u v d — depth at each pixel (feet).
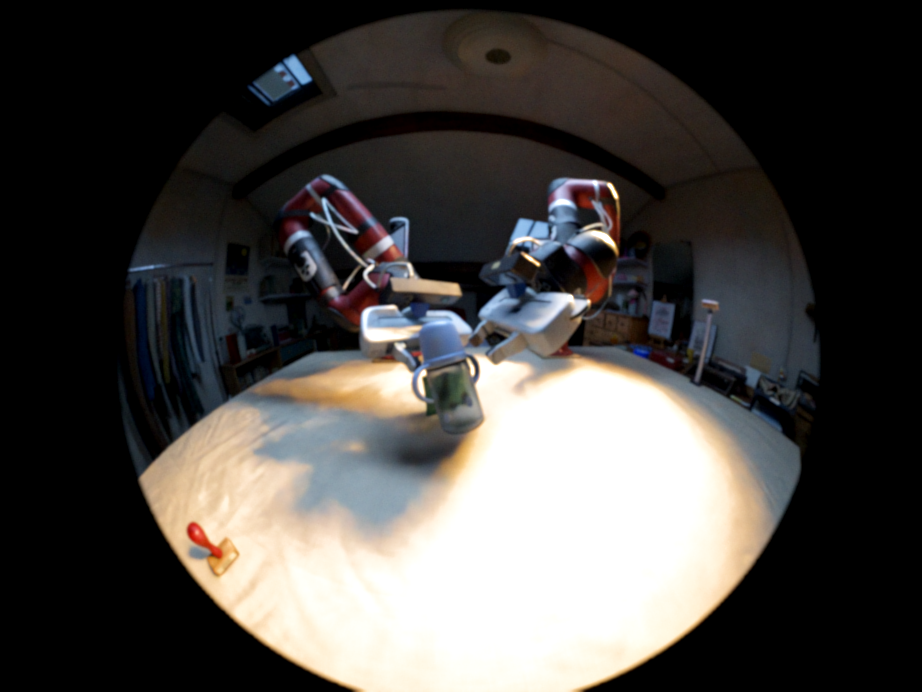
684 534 0.253
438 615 0.237
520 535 0.547
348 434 1.110
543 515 0.625
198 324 1.442
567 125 2.073
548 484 0.787
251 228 3.001
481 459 0.989
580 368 2.365
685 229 2.703
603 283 2.059
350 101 1.086
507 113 2.089
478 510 0.679
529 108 1.805
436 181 4.387
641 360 2.697
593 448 0.983
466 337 1.202
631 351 3.855
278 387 1.626
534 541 0.512
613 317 5.770
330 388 1.737
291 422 1.106
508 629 0.180
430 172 4.018
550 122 2.133
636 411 1.288
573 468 0.862
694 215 2.135
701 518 0.256
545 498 0.710
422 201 5.158
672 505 0.430
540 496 0.726
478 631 0.181
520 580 0.361
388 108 1.674
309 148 1.855
